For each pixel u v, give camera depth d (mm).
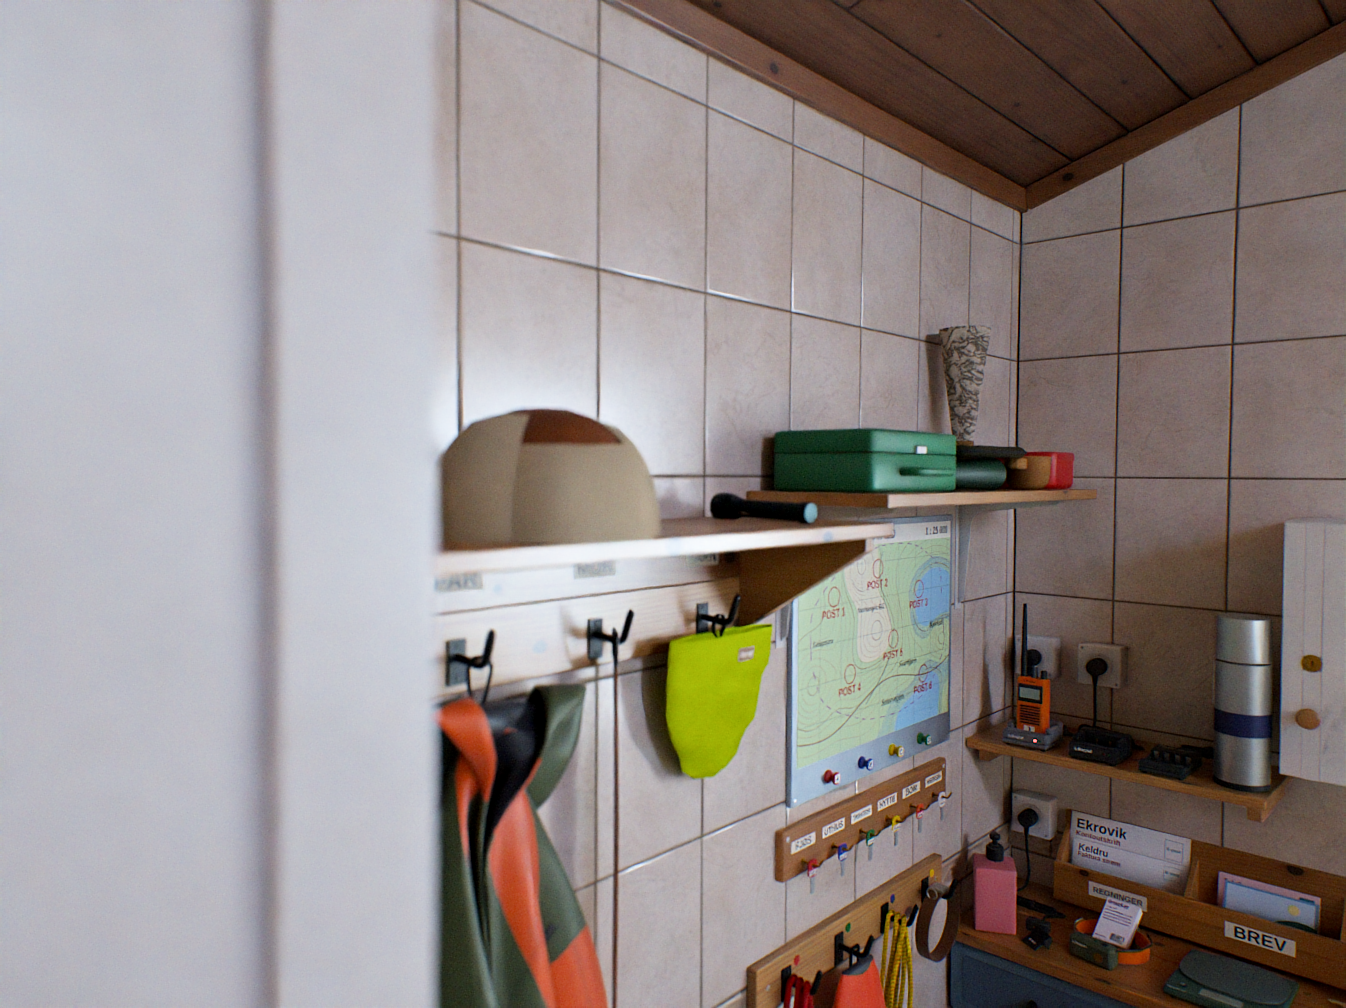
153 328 310
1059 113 1819
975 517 1995
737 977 1432
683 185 1300
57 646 293
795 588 1314
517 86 1089
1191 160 1894
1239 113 1840
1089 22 1547
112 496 302
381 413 363
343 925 357
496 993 972
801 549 1306
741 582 1378
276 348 333
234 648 331
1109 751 1796
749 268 1412
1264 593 1822
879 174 1676
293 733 341
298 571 340
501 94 1072
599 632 1164
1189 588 1908
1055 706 2090
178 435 316
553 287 1135
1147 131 1932
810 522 1179
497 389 1078
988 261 2008
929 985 1888
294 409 338
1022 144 1909
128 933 310
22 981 289
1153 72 1748
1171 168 1918
